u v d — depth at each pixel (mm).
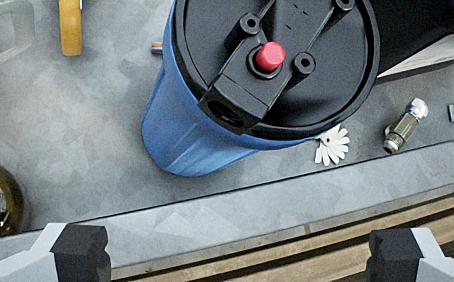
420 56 508
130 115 540
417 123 572
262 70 254
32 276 118
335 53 298
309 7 271
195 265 954
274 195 282
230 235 273
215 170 497
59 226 135
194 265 958
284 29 265
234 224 274
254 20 257
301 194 286
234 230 274
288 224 281
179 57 272
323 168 579
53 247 125
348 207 291
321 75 293
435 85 633
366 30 305
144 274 982
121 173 528
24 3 533
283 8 267
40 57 528
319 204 287
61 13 448
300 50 265
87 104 531
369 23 302
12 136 508
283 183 284
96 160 524
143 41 556
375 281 129
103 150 527
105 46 546
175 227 267
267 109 253
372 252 132
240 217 276
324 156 579
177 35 272
